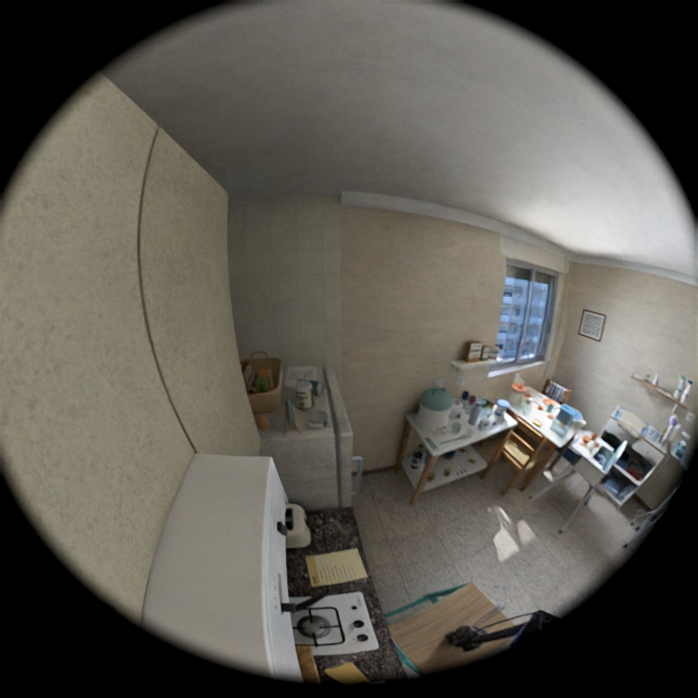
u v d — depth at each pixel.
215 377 0.328
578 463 0.793
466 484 1.499
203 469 0.193
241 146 0.470
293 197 1.017
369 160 0.646
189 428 0.218
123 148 0.066
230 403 0.380
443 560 0.803
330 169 0.729
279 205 1.019
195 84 0.140
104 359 0.101
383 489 1.596
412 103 0.292
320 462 0.656
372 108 0.333
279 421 0.681
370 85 0.241
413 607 0.452
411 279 1.280
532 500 1.056
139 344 0.149
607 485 0.602
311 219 1.076
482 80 0.140
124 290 0.126
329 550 0.535
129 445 0.108
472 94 0.199
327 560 0.487
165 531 0.095
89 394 0.079
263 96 0.254
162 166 0.133
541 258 1.411
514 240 1.309
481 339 1.530
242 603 0.050
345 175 0.793
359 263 1.199
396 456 1.782
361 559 0.491
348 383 1.429
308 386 0.722
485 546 0.809
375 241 1.172
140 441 0.124
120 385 0.116
